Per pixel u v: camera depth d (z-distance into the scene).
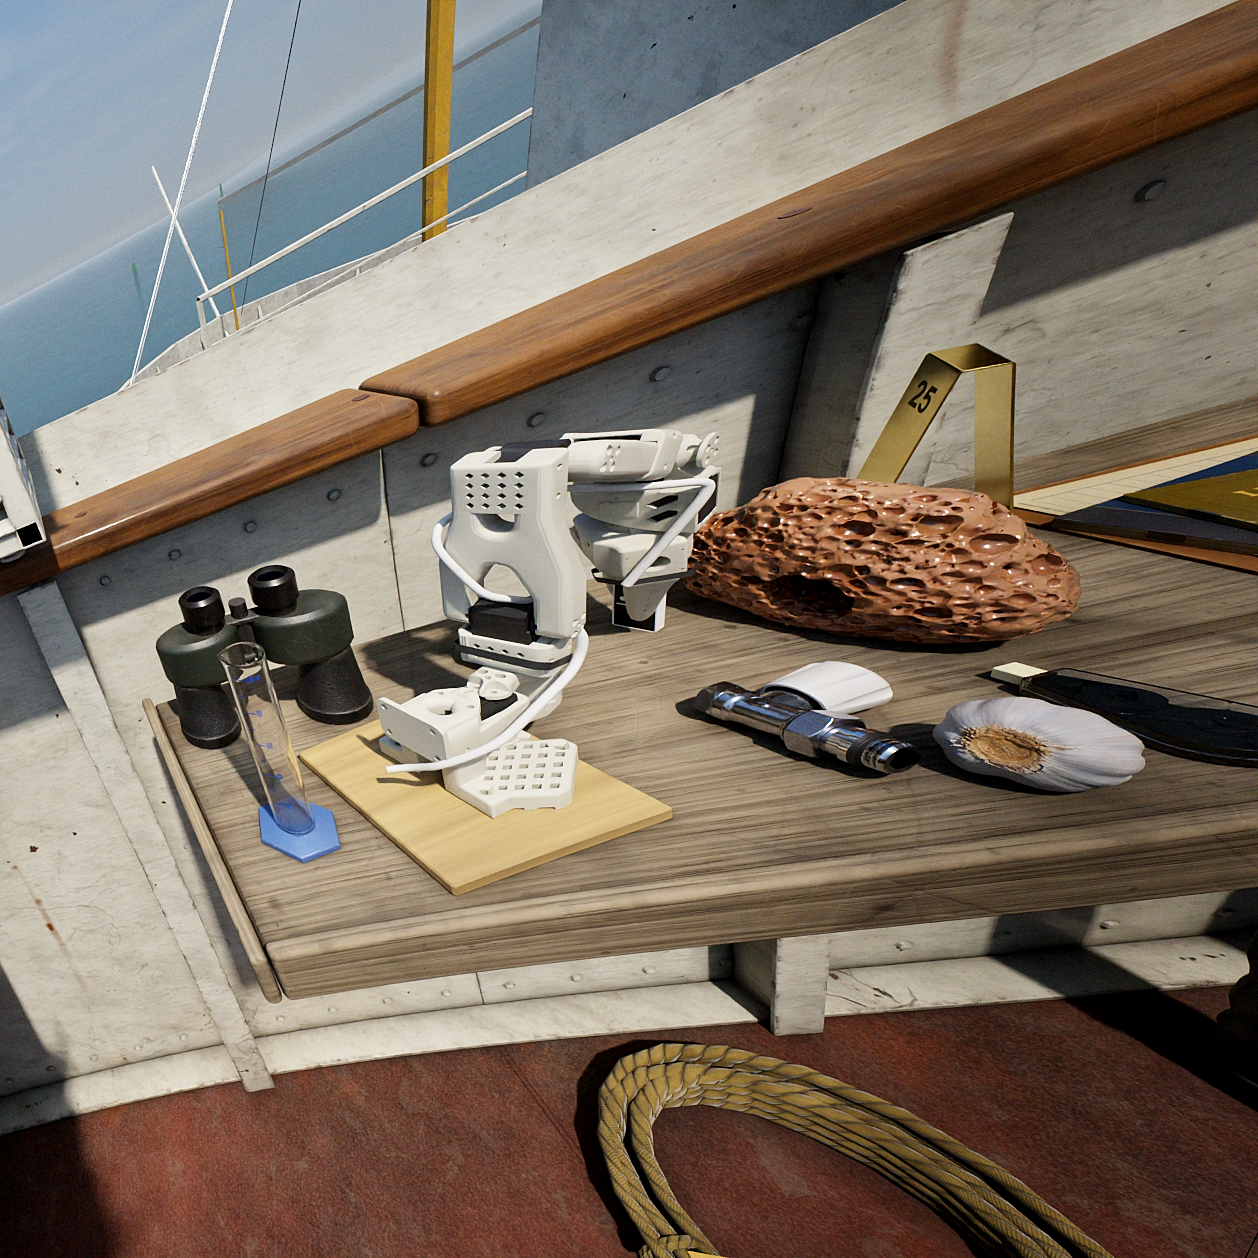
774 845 0.429
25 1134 1.193
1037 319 0.630
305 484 0.673
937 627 0.483
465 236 0.712
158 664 0.784
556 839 0.453
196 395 0.770
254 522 0.691
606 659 0.573
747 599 0.550
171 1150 1.096
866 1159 0.888
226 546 0.706
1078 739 0.397
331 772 0.552
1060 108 0.542
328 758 0.565
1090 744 0.396
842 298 0.599
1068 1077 0.915
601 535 0.539
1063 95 0.558
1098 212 0.596
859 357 0.603
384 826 0.497
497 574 0.730
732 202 0.698
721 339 0.624
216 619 0.569
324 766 0.559
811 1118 0.902
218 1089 1.133
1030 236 0.601
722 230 0.605
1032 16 0.662
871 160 0.601
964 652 0.494
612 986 1.069
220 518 0.689
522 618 0.463
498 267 0.722
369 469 0.668
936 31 0.664
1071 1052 0.930
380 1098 1.057
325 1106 1.070
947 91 0.674
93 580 0.723
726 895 0.403
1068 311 0.628
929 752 0.449
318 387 0.757
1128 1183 0.848
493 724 0.476
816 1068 0.966
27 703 0.812
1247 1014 0.835
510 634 0.475
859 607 0.501
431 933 0.427
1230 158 0.585
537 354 0.557
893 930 0.991
